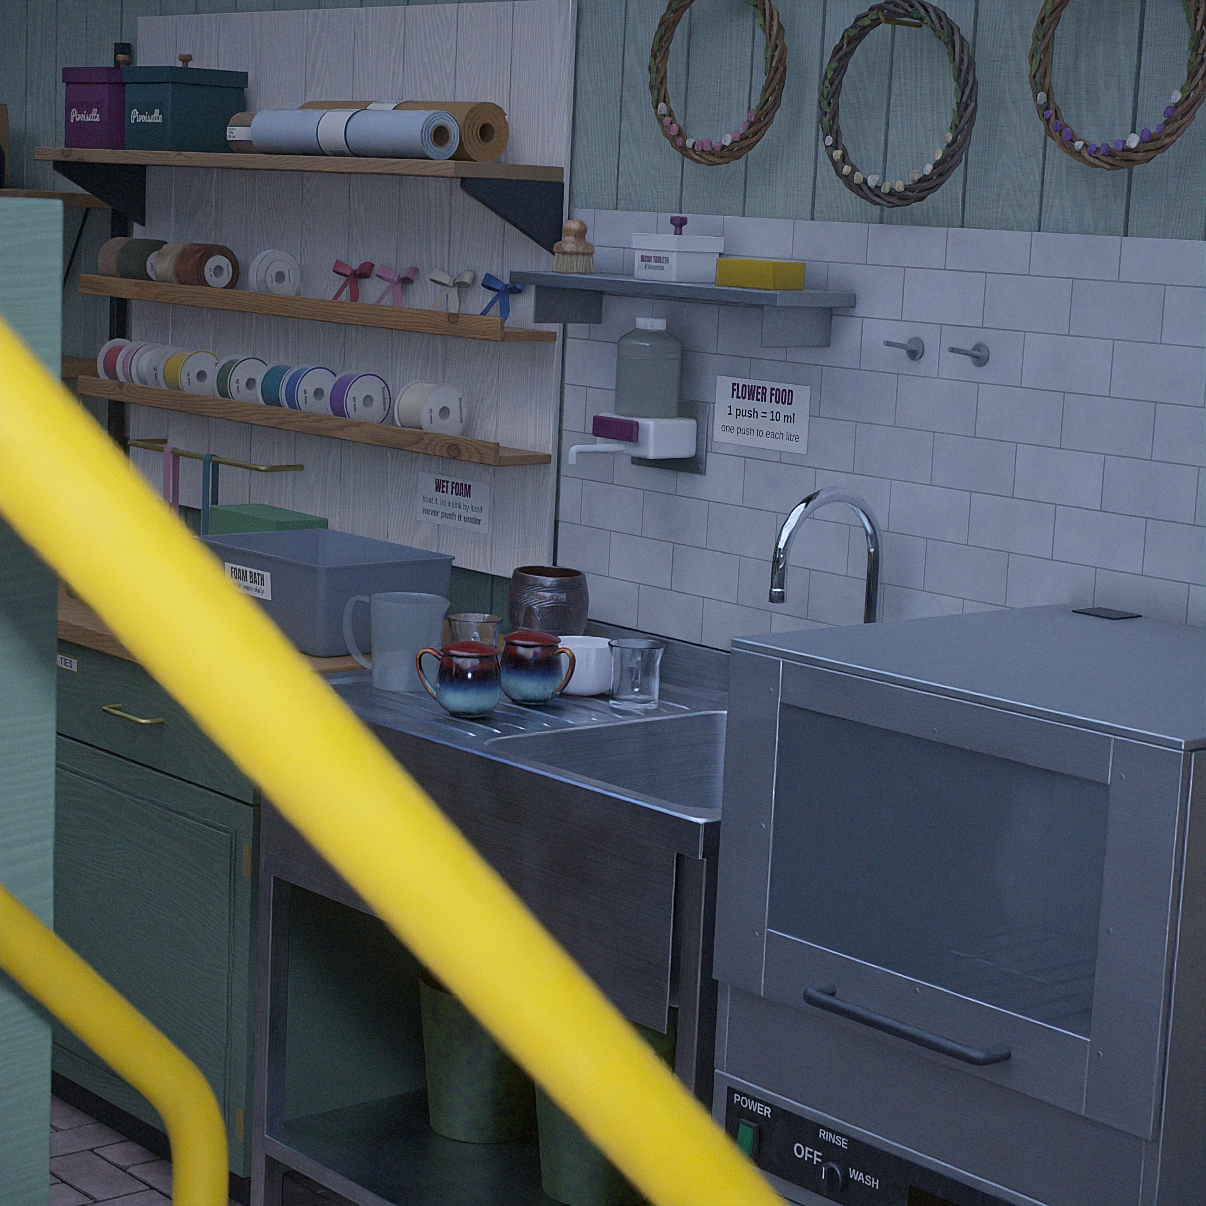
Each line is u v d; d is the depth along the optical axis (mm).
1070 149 3361
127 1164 4359
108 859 4315
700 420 3980
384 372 4593
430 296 4476
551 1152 3750
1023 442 3505
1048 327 3459
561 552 4261
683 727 3794
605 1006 782
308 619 4100
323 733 690
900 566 3691
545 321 4071
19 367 618
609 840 3279
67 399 634
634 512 4117
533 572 4125
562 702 3871
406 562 4159
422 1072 4273
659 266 3851
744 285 3732
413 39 4464
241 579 4226
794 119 3813
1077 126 3421
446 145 4150
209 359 4929
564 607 4030
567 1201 3747
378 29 4539
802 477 3828
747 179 3896
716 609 3987
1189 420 3297
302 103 4729
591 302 4127
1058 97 3441
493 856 3463
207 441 5049
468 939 736
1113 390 3385
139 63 5146
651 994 3237
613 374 4133
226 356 4978
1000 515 3544
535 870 3397
